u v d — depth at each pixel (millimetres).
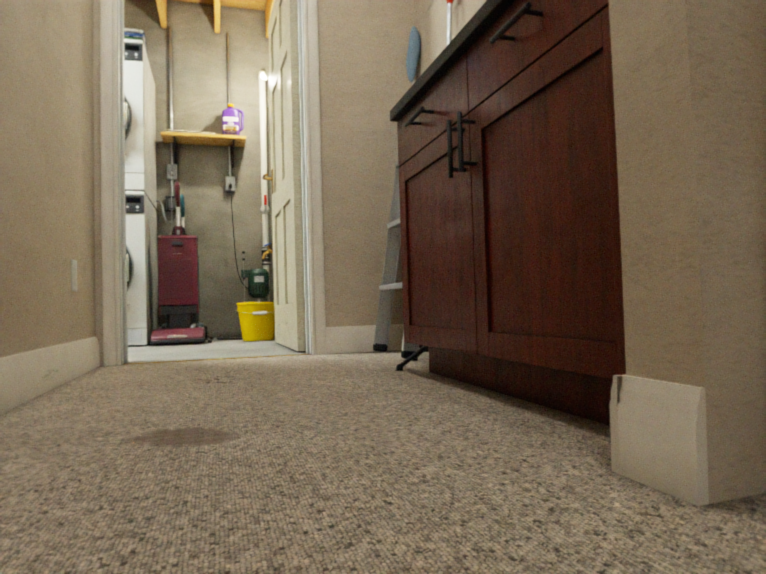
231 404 1275
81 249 2056
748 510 552
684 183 597
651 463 633
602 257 844
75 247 1969
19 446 915
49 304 1648
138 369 2093
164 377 1822
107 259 2277
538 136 1004
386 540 516
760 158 612
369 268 2624
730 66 604
